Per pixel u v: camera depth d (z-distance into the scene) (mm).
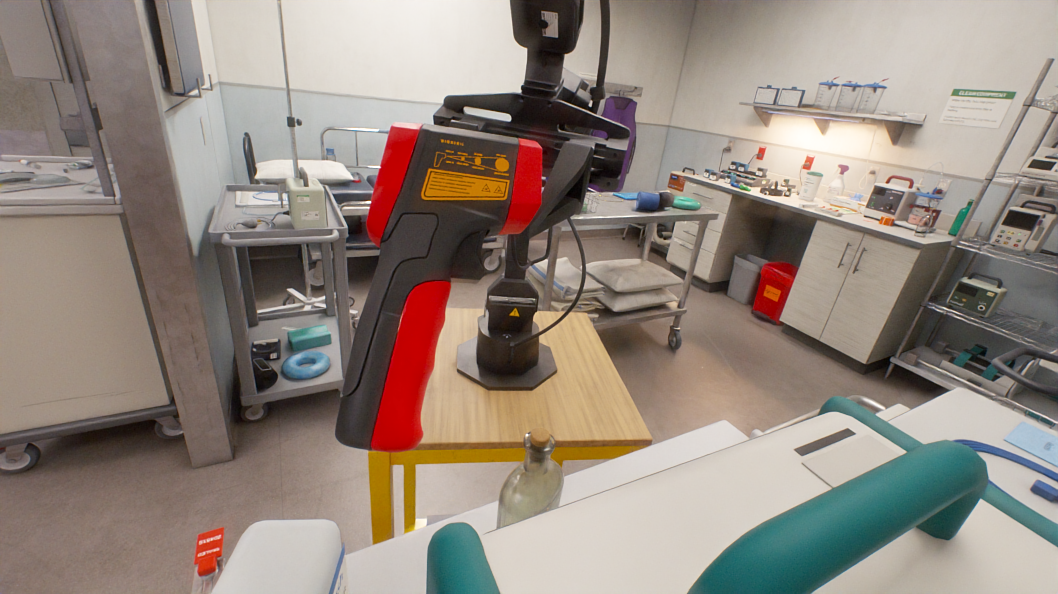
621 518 226
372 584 423
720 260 3748
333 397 2108
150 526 1448
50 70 1197
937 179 2902
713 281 3821
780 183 3766
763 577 147
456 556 195
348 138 3407
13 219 1279
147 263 1340
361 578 427
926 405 828
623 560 205
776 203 3157
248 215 1803
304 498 1604
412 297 233
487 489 1730
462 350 948
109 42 1118
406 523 1388
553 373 916
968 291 2488
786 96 3513
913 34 2933
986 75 2655
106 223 1379
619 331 3035
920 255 2505
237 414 1934
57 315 1414
